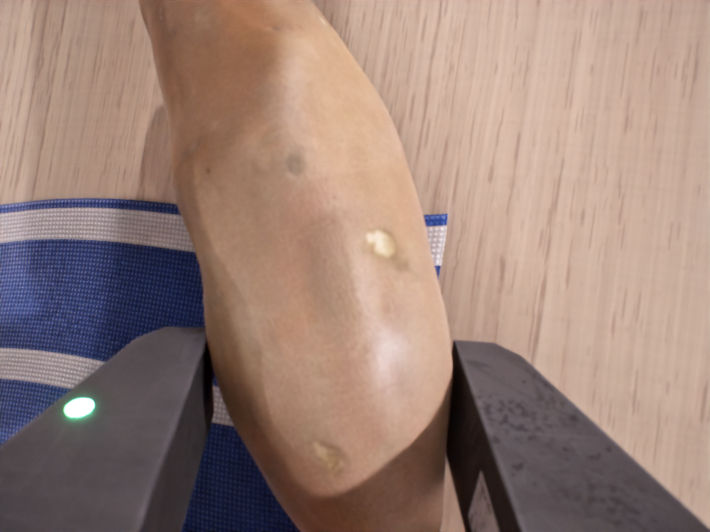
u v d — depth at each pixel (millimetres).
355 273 107
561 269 142
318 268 107
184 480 108
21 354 196
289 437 106
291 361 105
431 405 113
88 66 198
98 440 94
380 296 108
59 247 194
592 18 144
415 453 112
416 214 122
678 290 133
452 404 129
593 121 142
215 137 115
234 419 116
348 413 105
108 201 188
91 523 79
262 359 106
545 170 145
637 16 141
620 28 142
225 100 116
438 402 115
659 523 89
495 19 153
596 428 108
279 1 128
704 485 128
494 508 97
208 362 126
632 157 139
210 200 113
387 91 161
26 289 197
